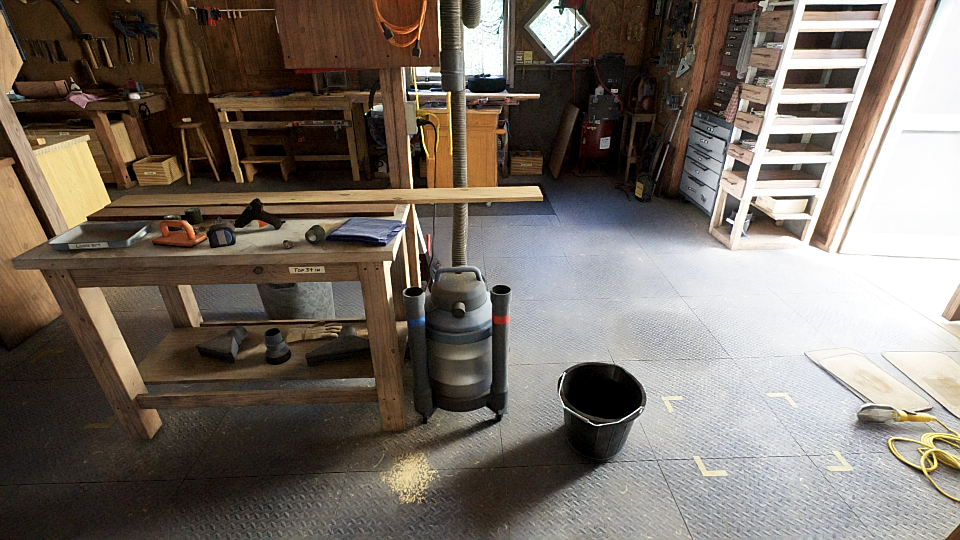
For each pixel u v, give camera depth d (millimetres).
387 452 1850
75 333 1630
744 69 3199
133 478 1751
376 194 1933
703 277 3103
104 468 1792
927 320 2639
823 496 1665
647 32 4896
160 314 2749
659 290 2956
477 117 3905
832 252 3405
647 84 4578
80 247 1507
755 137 3498
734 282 3041
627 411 1865
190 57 4791
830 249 3392
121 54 4804
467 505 1643
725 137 3562
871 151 3054
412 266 2251
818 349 2400
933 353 2364
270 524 1586
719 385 2178
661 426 1959
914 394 2094
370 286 1587
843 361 2301
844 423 1967
